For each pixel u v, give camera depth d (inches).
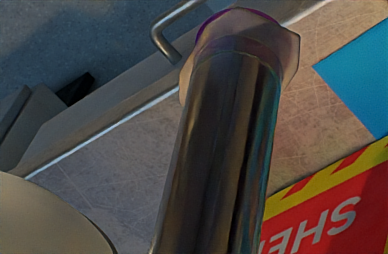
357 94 27.55
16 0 75.66
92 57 76.87
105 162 31.67
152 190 31.83
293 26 26.90
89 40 76.00
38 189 13.50
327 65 27.27
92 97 37.46
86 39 76.02
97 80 78.06
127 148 31.07
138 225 32.92
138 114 30.17
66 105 75.15
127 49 75.53
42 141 37.90
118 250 33.88
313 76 27.66
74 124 36.63
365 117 27.95
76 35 76.06
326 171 28.96
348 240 25.58
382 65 26.76
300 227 27.79
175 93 29.31
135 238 33.32
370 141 28.42
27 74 79.64
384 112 27.65
